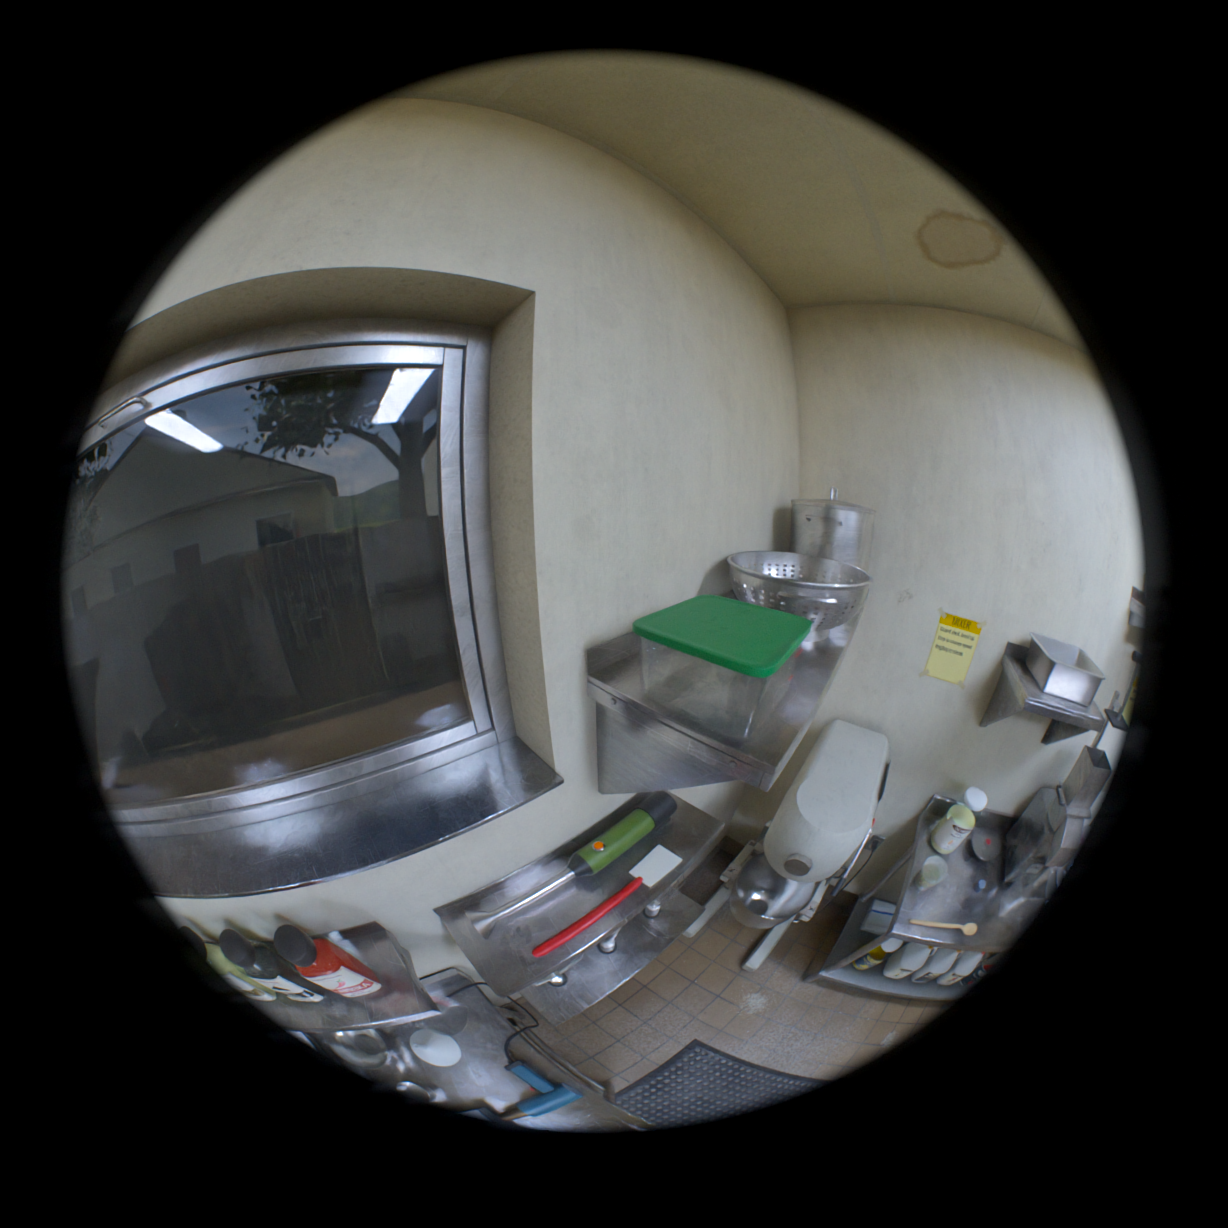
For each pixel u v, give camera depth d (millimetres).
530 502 392
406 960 253
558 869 524
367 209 125
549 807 510
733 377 638
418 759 458
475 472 445
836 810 631
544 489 394
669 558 586
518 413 379
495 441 433
